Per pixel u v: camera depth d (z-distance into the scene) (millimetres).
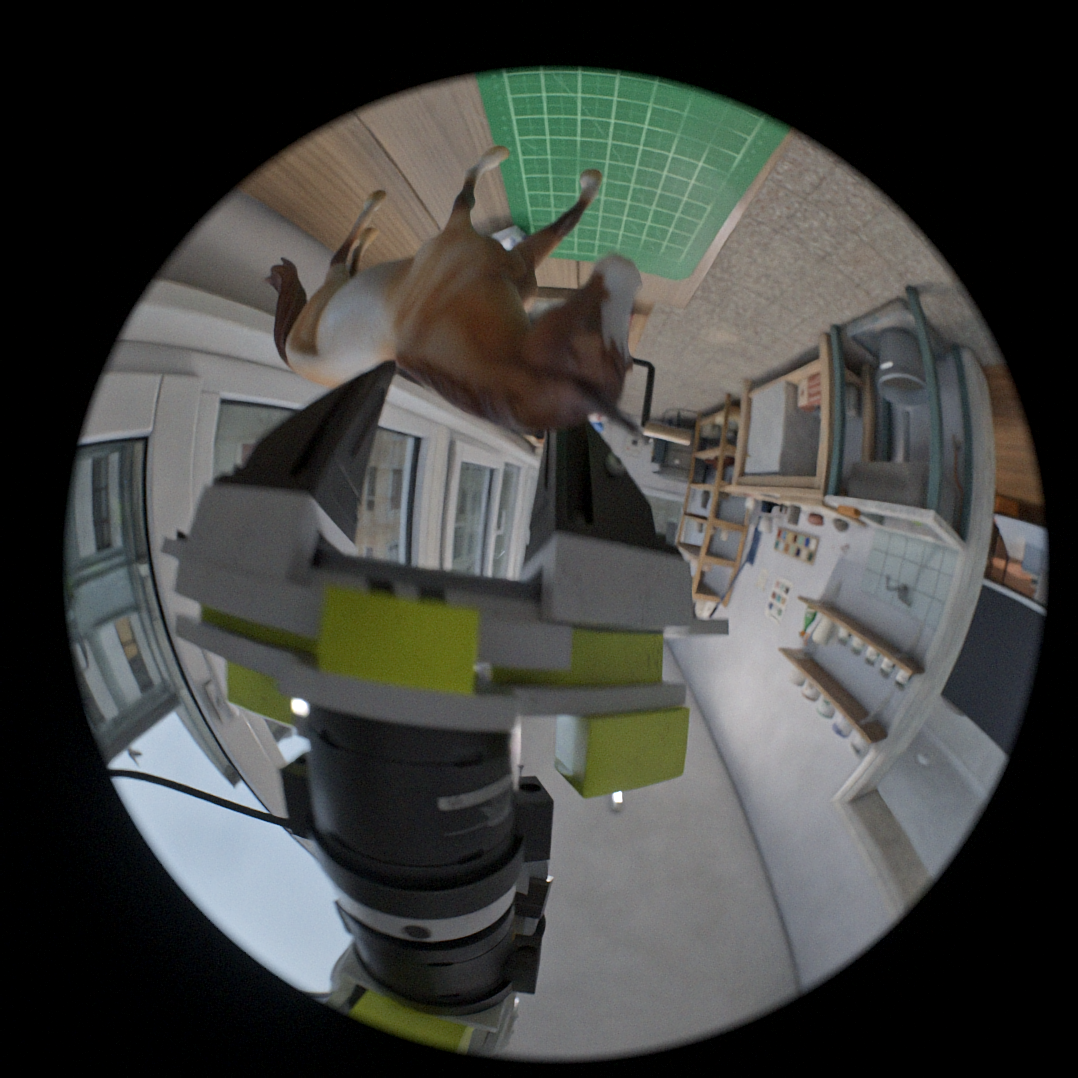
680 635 88
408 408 580
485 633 57
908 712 475
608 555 72
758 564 1981
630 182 104
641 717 60
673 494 3529
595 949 517
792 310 696
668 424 3345
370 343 77
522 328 66
